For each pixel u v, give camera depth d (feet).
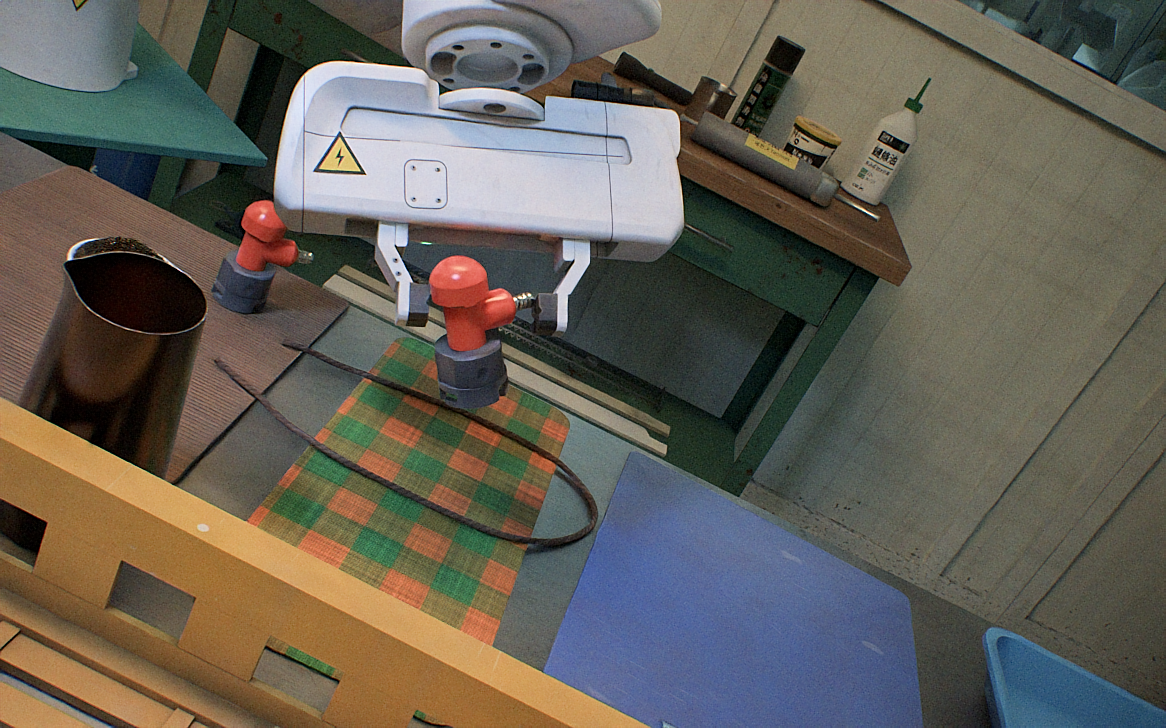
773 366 8.201
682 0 7.517
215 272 2.467
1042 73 7.333
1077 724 2.495
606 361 8.368
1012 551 8.816
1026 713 2.458
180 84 4.099
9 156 2.521
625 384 8.176
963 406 8.392
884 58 7.492
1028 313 8.047
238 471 1.957
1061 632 9.046
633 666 1.979
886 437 8.575
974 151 7.652
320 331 2.457
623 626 2.064
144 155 7.547
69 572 1.457
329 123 1.723
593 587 2.124
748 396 8.336
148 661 1.491
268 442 2.066
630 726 1.464
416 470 2.196
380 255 1.745
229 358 2.209
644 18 1.796
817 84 7.615
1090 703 2.497
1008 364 8.217
